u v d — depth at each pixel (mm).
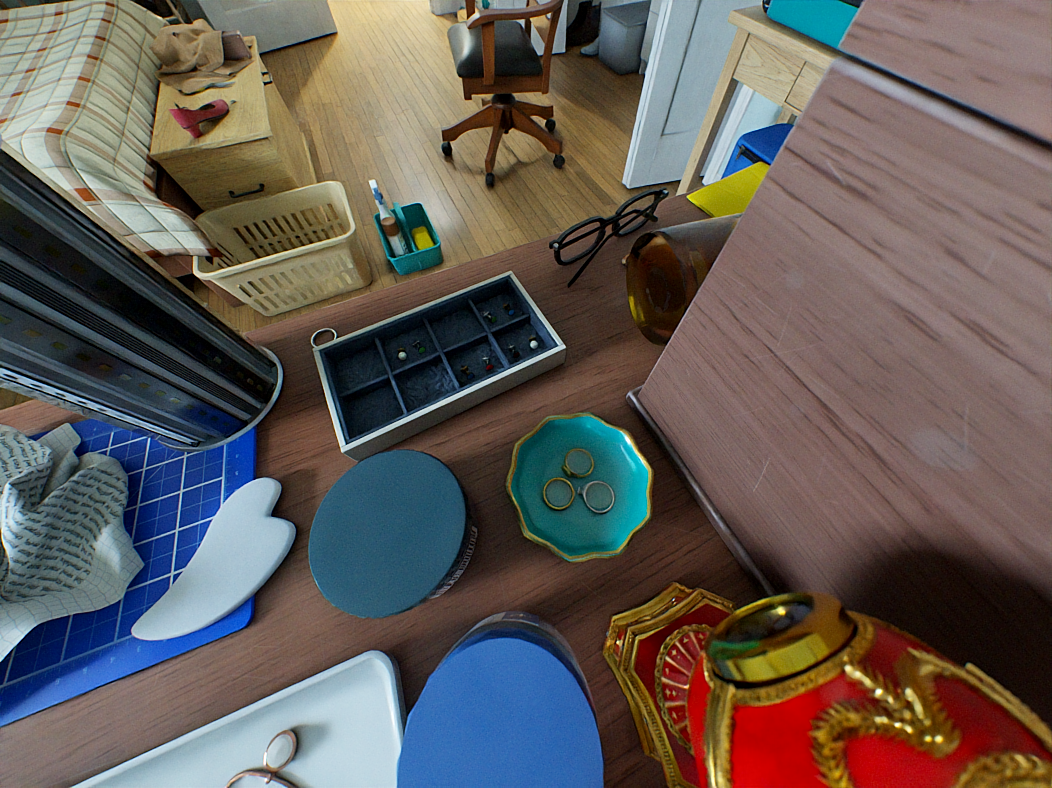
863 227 92
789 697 72
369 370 266
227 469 233
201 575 197
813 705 69
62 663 183
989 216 72
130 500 224
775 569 183
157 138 1198
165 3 2266
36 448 223
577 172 1876
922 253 83
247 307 1425
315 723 171
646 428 247
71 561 203
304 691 174
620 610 196
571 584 203
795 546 162
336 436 248
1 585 191
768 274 121
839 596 150
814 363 119
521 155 1958
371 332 265
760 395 146
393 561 167
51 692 178
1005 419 82
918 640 85
